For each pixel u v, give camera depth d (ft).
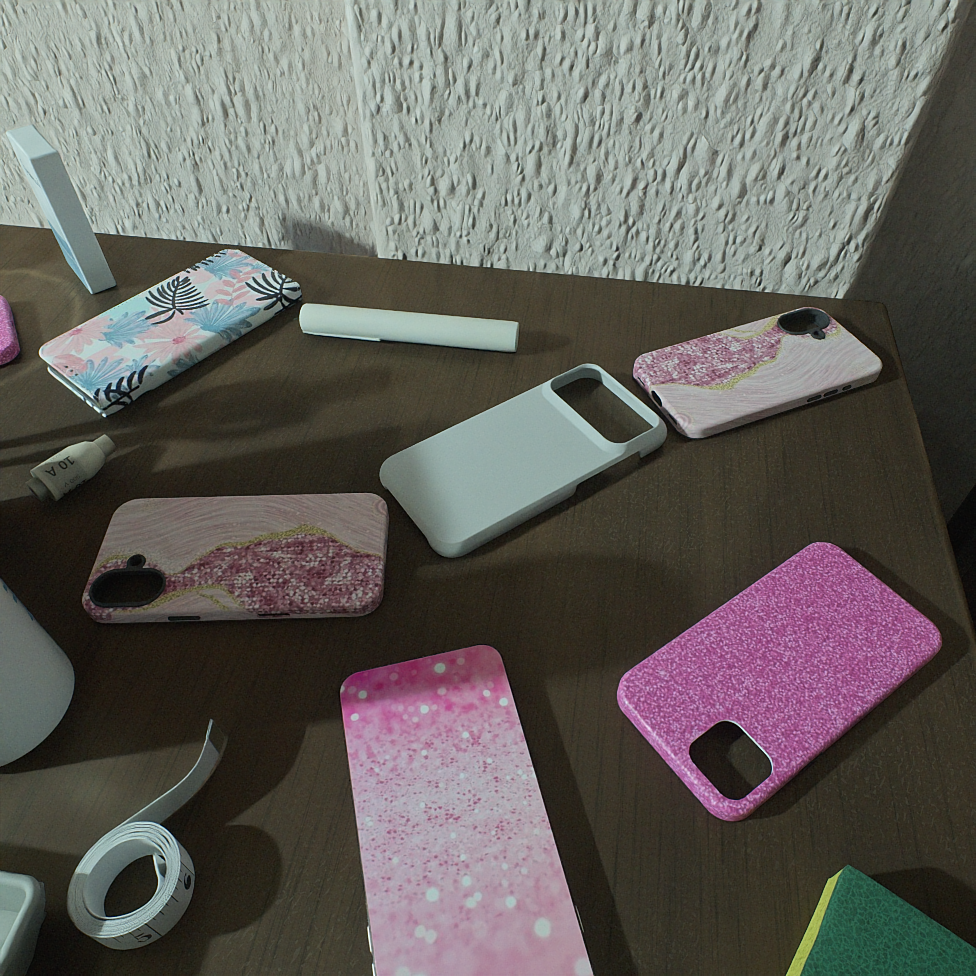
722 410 1.568
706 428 1.543
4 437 1.592
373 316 1.736
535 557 1.379
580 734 1.164
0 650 1.018
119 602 1.326
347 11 1.624
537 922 0.971
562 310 1.855
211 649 1.265
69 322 1.844
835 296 1.911
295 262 2.001
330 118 2.198
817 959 0.902
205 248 2.049
